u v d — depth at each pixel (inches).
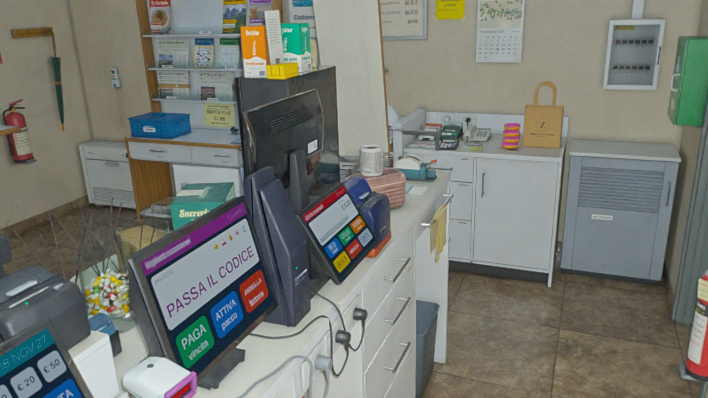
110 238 187.86
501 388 109.29
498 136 158.29
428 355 108.11
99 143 214.67
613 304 137.44
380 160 83.99
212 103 193.38
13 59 187.06
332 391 72.78
